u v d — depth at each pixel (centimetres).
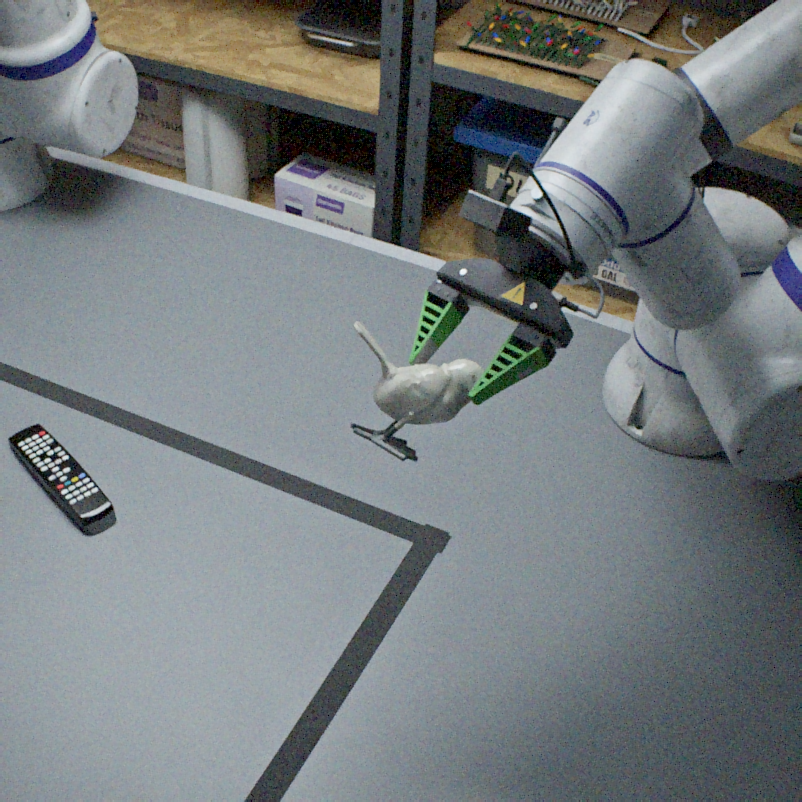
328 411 146.6
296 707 116.3
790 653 118.9
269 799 109.1
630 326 158.2
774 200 174.6
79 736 114.3
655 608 123.8
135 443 143.3
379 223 203.8
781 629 121.2
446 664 119.5
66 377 152.2
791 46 103.2
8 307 163.2
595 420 144.6
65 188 185.0
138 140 245.0
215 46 206.2
